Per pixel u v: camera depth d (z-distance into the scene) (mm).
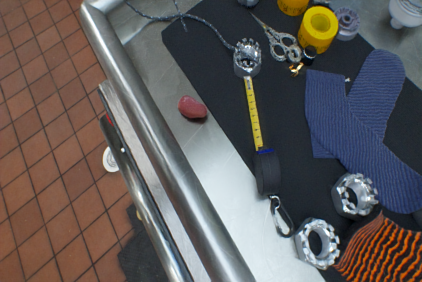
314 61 390
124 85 336
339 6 433
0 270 1143
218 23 426
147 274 1107
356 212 283
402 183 314
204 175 339
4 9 1722
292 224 304
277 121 357
